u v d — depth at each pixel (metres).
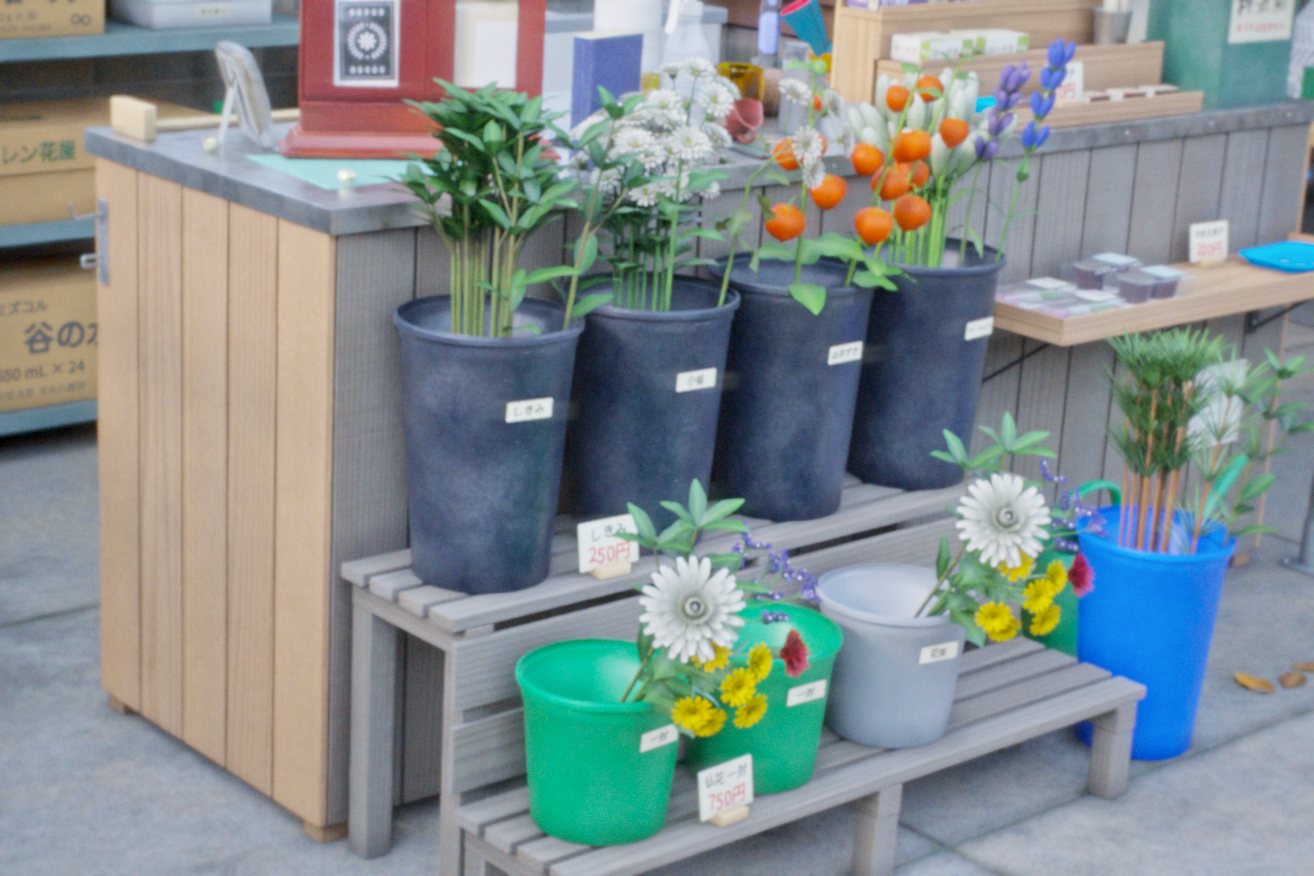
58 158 4.619
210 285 3.230
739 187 3.426
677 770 3.150
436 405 2.964
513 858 2.963
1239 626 4.228
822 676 3.076
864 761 3.209
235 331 3.200
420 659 3.268
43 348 4.715
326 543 3.121
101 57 5.075
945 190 3.465
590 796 2.905
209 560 3.338
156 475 3.413
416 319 3.078
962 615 3.183
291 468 3.147
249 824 3.297
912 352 3.461
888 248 3.620
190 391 3.309
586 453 3.183
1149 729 3.639
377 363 3.100
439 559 3.031
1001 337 3.898
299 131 3.288
